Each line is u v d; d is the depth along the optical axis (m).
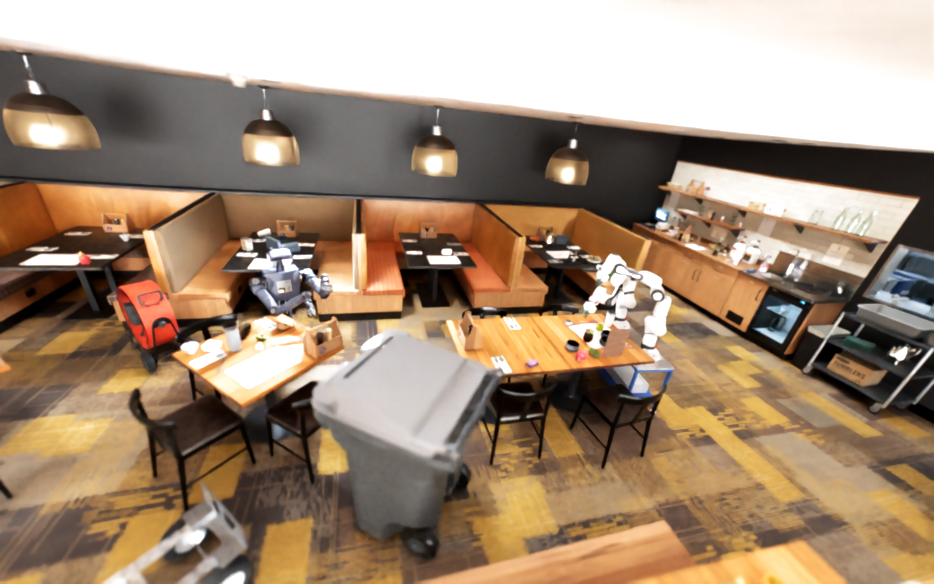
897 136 2.906
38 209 4.765
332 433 2.022
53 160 4.771
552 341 3.336
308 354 2.806
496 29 1.890
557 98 2.123
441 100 2.755
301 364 2.692
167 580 2.061
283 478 2.658
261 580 2.094
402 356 2.236
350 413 1.853
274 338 2.945
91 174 4.923
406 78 1.887
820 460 3.364
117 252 4.095
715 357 4.780
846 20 1.577
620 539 2.060
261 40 1.675
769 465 3.242
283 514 2.429
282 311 3.143
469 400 2.071
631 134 6.611
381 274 5.018
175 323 3.544
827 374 4.687
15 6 1.460
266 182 5.476
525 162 6.352
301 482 2.644
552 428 3.375
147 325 3.365
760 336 5.093
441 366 2.239
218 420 2.495
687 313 5.913
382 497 2.097
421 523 2.122
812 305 4.536
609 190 7.013
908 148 3.176
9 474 2.521
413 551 2.271
